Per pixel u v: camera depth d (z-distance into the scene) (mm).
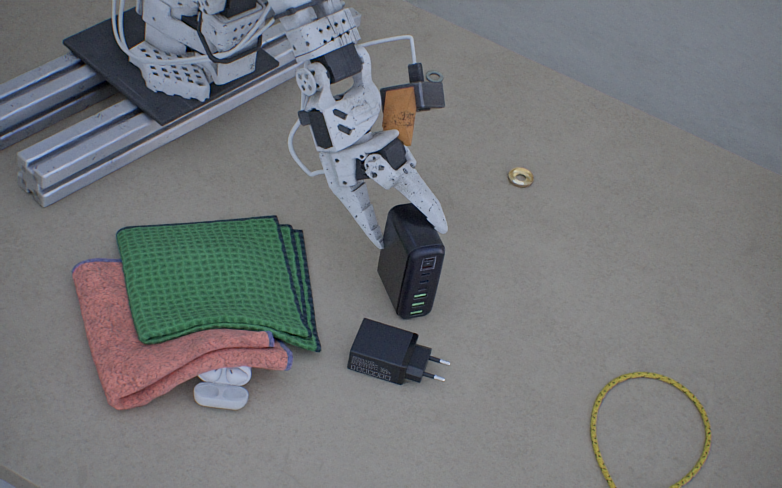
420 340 1460
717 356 1496
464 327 1477
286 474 1340
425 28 1765
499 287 1517
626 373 1467
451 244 1547
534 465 1382
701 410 1443
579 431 1414
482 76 1723
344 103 1408
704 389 1466
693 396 1452
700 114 1834
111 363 1361
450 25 1775
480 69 1730
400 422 1393
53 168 1486
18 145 1558
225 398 1366
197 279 1437
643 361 1479
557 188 1621
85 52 1591
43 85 1560
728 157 1688
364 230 1464
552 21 1863
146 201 1530
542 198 1608
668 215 1616
